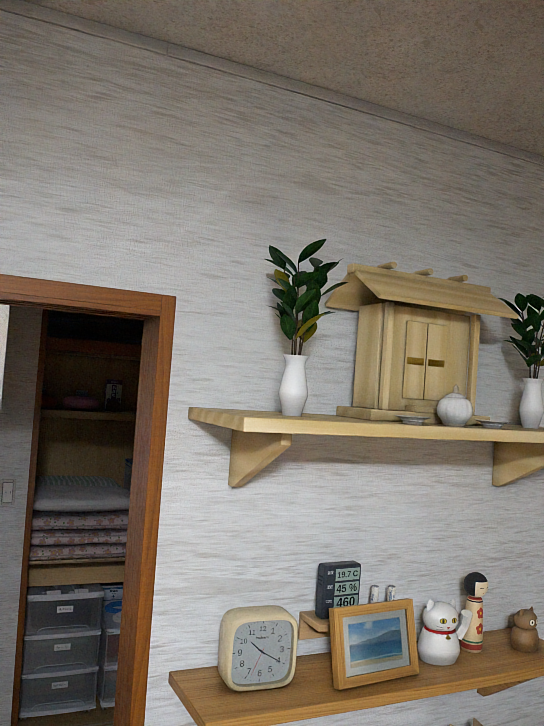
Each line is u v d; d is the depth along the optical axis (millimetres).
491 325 1453
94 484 4045
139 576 1113
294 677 1142
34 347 3266
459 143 1416
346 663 1121
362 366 1213
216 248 1174
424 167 1375
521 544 1492
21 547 3236
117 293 1093
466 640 1317
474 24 1005
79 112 1070
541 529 1520
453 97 1259
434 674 1193
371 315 1200
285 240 1233
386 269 1193
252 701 1042
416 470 1363
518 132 1397
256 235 1207
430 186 1381
